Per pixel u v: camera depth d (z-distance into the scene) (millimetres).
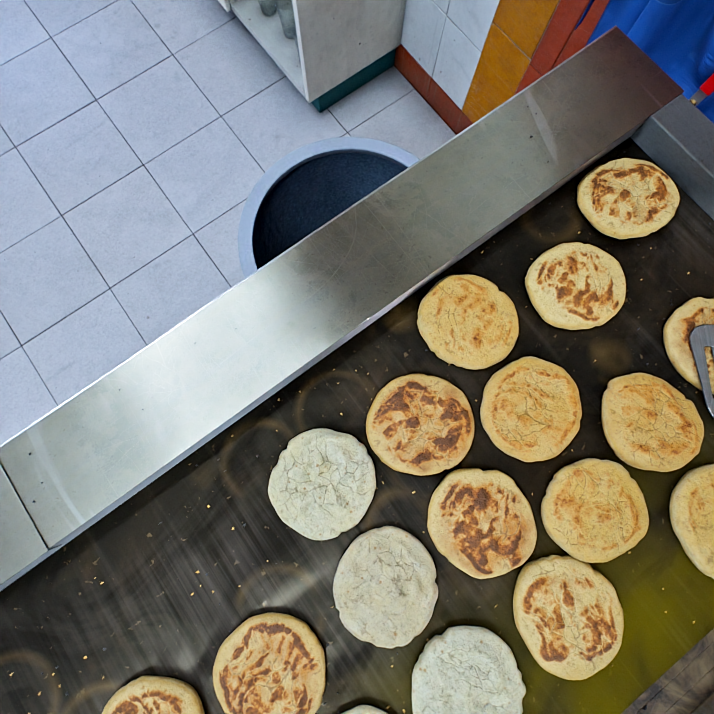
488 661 364
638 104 451
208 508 406
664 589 389
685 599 388
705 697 379
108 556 399
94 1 1618
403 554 384
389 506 405
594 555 381
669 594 389
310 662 367
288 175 1027
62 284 1398
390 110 1517
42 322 1373
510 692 362
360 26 1276
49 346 1357
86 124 1516
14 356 1352
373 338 438
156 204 1452
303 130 1504
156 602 391
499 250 456
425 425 404
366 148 980
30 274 1406
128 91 1541
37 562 380
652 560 394
